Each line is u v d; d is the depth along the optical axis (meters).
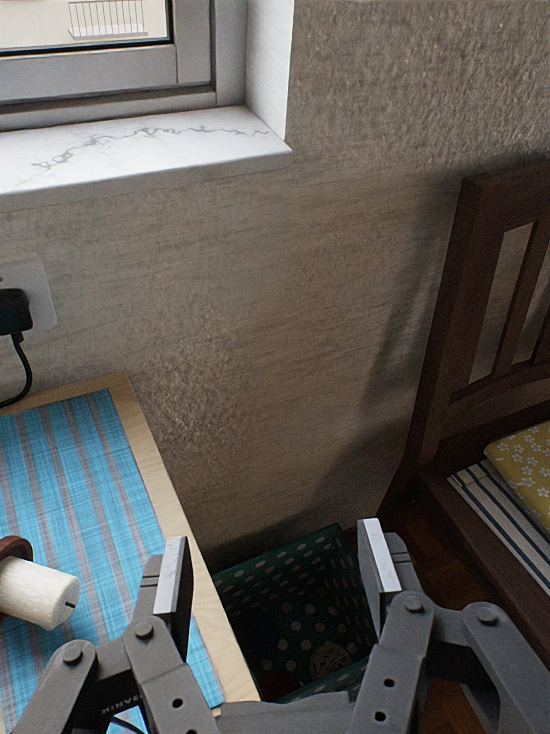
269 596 1.244
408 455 0.987
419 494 1.006
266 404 0.911
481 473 0.970
